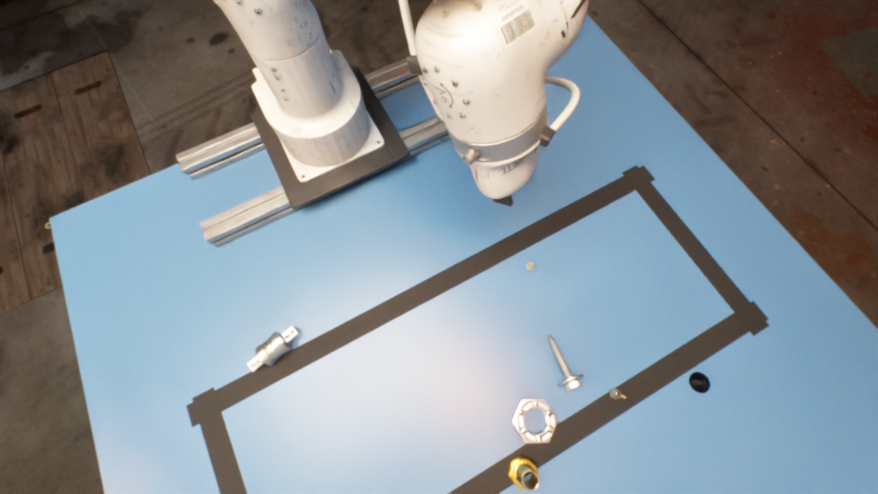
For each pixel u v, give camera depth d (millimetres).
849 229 1386
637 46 1692
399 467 440
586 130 593
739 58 1661
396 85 612
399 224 543
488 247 529
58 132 1576
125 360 484
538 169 570
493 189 324
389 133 553
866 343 480
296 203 516
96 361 484
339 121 471
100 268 526
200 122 1583
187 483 437
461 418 456
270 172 575
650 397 462
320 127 468
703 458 439
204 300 509
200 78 1662
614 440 446
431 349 484
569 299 503
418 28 239
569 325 492
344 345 487
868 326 487
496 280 513
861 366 471
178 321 500
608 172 567
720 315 494
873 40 1686
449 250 529
